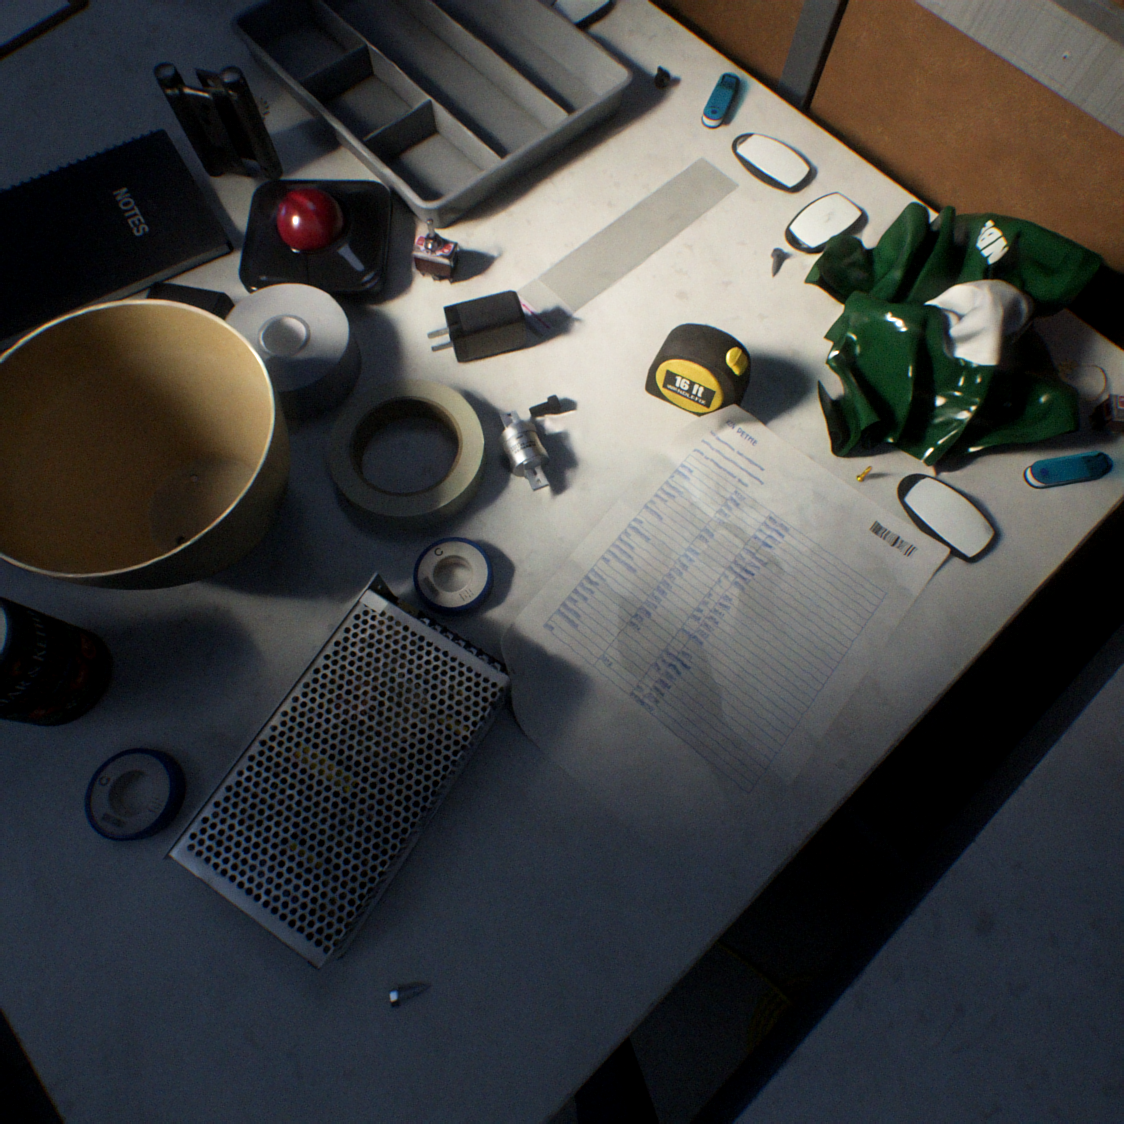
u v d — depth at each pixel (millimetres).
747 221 614
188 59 674
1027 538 516
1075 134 569
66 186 604
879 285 552
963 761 1296
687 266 597
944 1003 381
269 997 413
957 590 502
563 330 574
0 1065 1104
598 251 601
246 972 417
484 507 520
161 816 432
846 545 512
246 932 424
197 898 430
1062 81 497
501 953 422
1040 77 506
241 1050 404
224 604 493
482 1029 409
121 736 462
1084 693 447
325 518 516
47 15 685
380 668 429
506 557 507
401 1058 403
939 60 611
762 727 468
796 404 553
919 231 536
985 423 540
